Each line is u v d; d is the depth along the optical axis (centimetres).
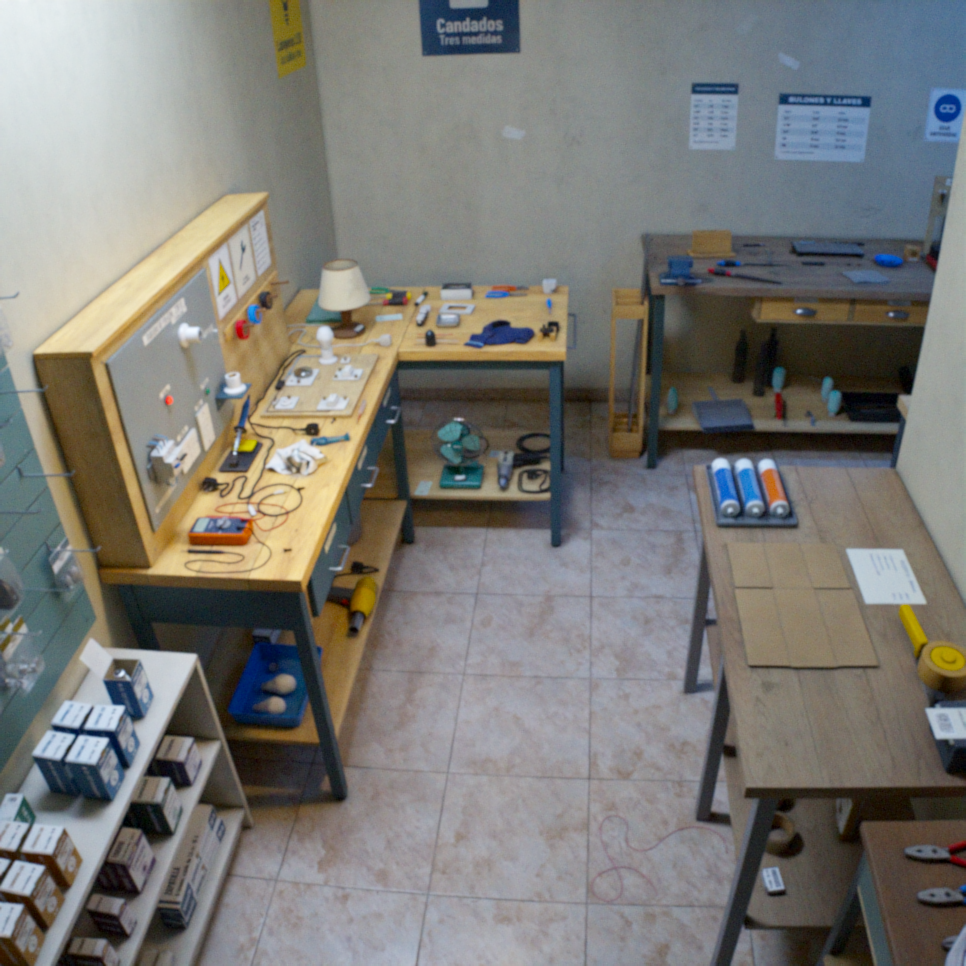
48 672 193.0
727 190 400.9
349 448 263.8
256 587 215.5
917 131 374.6
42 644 190.8
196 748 222.3
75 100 199.4
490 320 339.9
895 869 143.9
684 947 216.1
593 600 335.1
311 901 233.2
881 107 371.2
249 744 282.4
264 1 320.3
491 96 389.4
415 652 316.3
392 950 220.1
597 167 402.2
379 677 306.5
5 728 175.9
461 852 245.3
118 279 226.3
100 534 214.6
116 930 182.1
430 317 345.5
